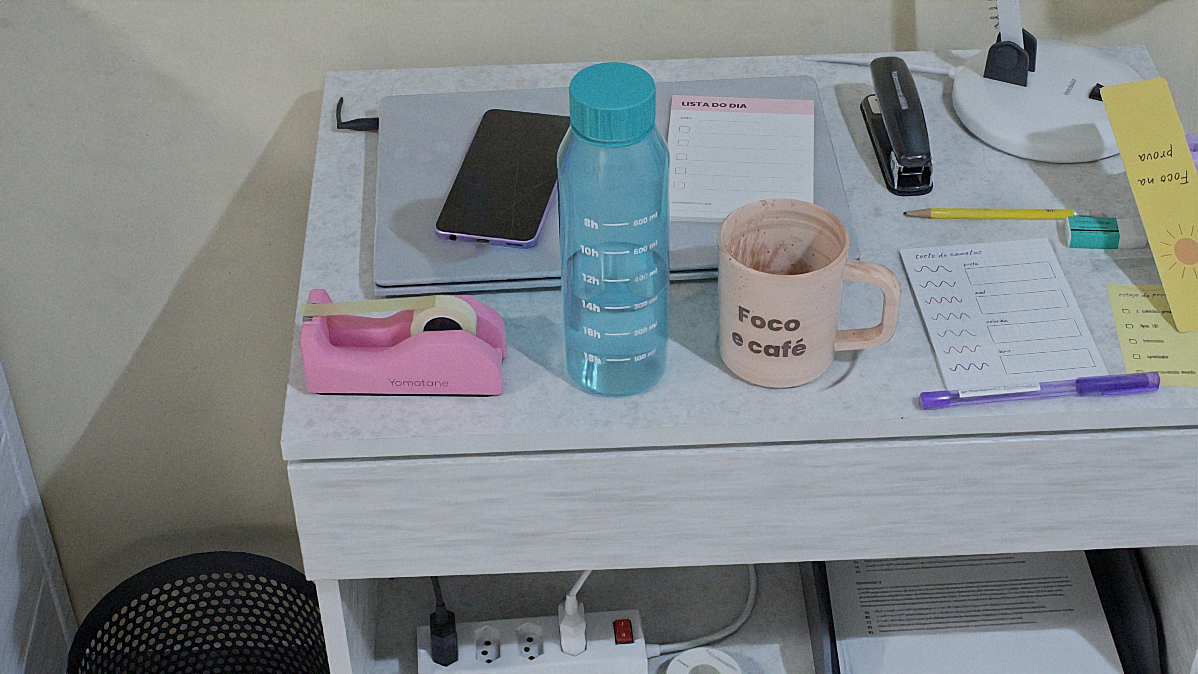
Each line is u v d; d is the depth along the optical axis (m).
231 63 1.584
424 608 1.607
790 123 1.445
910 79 1.448
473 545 1.305
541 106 1.475
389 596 1.617
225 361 1.790
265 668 1.921
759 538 1.310
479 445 1.244
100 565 1.959
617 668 1.523
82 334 1.763
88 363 1.786
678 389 1.267
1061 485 1.288
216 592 1.991
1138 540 1.326
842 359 1.286
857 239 1.349
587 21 1.570
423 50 1.582
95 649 1.798
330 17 1.559
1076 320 1.306
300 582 1.821
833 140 1.471
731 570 1.632
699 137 1.434
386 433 1.240
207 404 1.823
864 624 1.570
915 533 1.313
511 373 1.281
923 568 1.615
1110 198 1.412
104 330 1.761
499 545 1.306
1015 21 1.461
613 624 1.540
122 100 1.602
